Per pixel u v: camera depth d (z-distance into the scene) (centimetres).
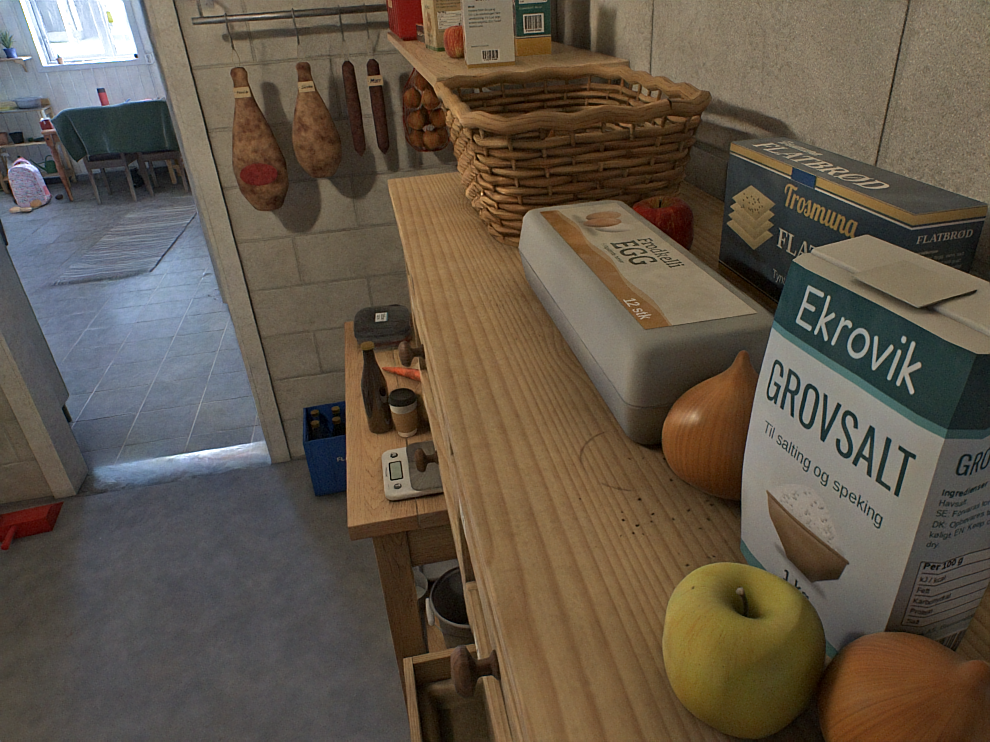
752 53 73.9
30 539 272.1
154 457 315.9
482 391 48.8
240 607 235.6
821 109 64.3
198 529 271.4
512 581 33.3
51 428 282.4
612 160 68.7
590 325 45.5
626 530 35.9
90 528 275.7
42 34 756.6
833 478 26.0
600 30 117.0
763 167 56.0
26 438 278.1
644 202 67.8
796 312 26.7
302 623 228.1
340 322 282.7
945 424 21.1
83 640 227.3
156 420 343.7
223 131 240.7
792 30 66.8
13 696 210.3
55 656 222.3
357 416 171.9
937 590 24.1
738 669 23.9
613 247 52.1
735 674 23.9
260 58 232.3
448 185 98.5
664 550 34.5
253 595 239.9
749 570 27.0
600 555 34.5
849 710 22.5
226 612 234.0
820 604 28.5
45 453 282.7
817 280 25.6
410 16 167.3
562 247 52.9
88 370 395.0
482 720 154.6
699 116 70.7
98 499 291.5
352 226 265.1
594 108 65.0
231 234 256.2
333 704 201.6
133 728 198.7
